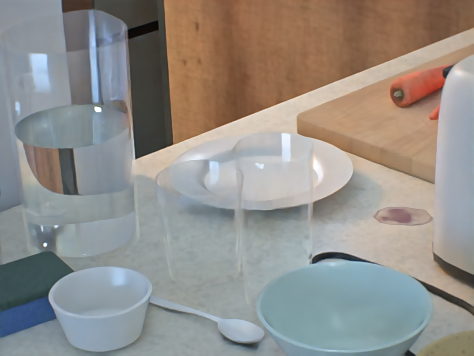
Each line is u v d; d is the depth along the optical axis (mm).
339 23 2587
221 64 2853
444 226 1096
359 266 1016
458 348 911
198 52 2889
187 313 1077
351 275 1017
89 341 1015
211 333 1046
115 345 1020
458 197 1070
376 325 1001
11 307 1049
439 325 1042
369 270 1013
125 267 1069
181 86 2965
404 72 1527
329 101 1451
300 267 1014
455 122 1049
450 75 1057
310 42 2656
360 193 1277
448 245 1097
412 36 2477
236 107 2868
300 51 2683
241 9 2755
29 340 1049
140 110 3329
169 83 2989
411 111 1412
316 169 1313
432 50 1662
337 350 901
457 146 1054
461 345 912
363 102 1444
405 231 1197
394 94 1420
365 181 1302
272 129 1440
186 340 1038
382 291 1006
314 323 1007
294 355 930
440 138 1074
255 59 2778
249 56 2787
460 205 1071
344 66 2617
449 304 1071
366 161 1348
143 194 1298
